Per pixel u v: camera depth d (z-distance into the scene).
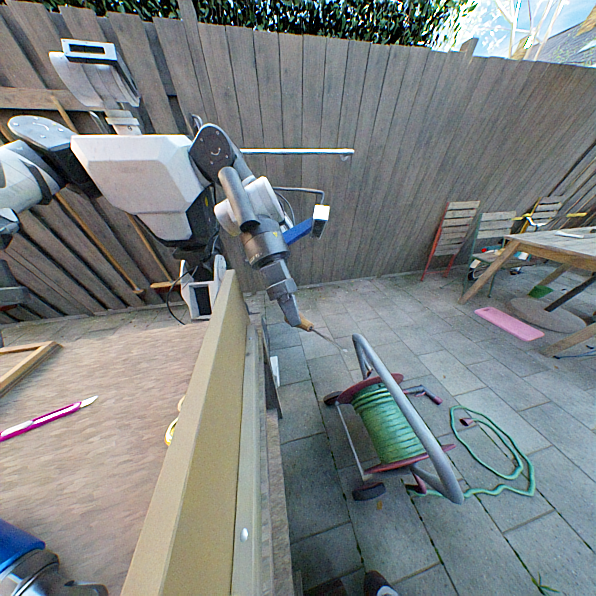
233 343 0.219
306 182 1.286
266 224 0.272
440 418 0.907
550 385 1.034
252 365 0.259
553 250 1.071
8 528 0.153
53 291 1.428
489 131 1.317
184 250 0.609
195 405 0.118
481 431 0.857
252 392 0.226
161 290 1.566
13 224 0.327
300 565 0.571
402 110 1.126
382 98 1.068
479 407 0.945
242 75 0.897
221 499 0.125
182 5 0.740
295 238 0.303
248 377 0.244
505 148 1.427
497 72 1.100
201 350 0.156
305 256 1.718
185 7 0.745
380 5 1.043
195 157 0.417
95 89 0.327
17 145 0.349
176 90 0.885
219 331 0.175
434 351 1.253
